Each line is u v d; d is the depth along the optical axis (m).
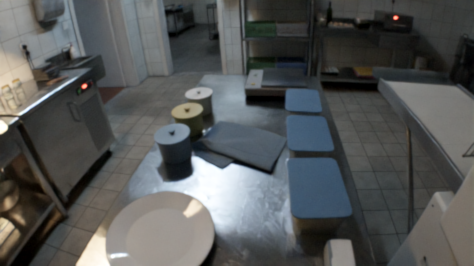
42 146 1.332
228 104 1.082
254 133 0.868
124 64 3.498
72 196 1.704
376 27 2.827
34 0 1.656
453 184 0.576
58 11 1.885
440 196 0.606
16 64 1.614
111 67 3.526
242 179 0.679
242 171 0.708
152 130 2.526
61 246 1.303
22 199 1.389
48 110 1.381
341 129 2.370
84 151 1.745
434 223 0.601
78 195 1.716
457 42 2.936
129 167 2.016
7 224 1.115
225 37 3.511
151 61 3.864
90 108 1.816
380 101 2.857
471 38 2.722
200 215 0.555
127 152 2.205
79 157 1.687
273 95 1.105
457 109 0.892
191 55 5.006
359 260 0.441
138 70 3.687
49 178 1.432
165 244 0.494
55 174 1.437
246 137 0.848
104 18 3.116
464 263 0.381
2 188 1.367
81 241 1.355
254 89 1.103
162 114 2.823
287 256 0.470
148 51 3.777
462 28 2.812
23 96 1.398
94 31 3.250
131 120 2.738
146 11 3.433
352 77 3.041
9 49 1.522
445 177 0.619
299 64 3.150
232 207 0.595
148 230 0.526
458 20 2.770
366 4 2.965
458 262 0.402
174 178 0.692
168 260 0.460
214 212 0.583
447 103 0.943
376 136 2.228
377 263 1.168
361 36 3.125
